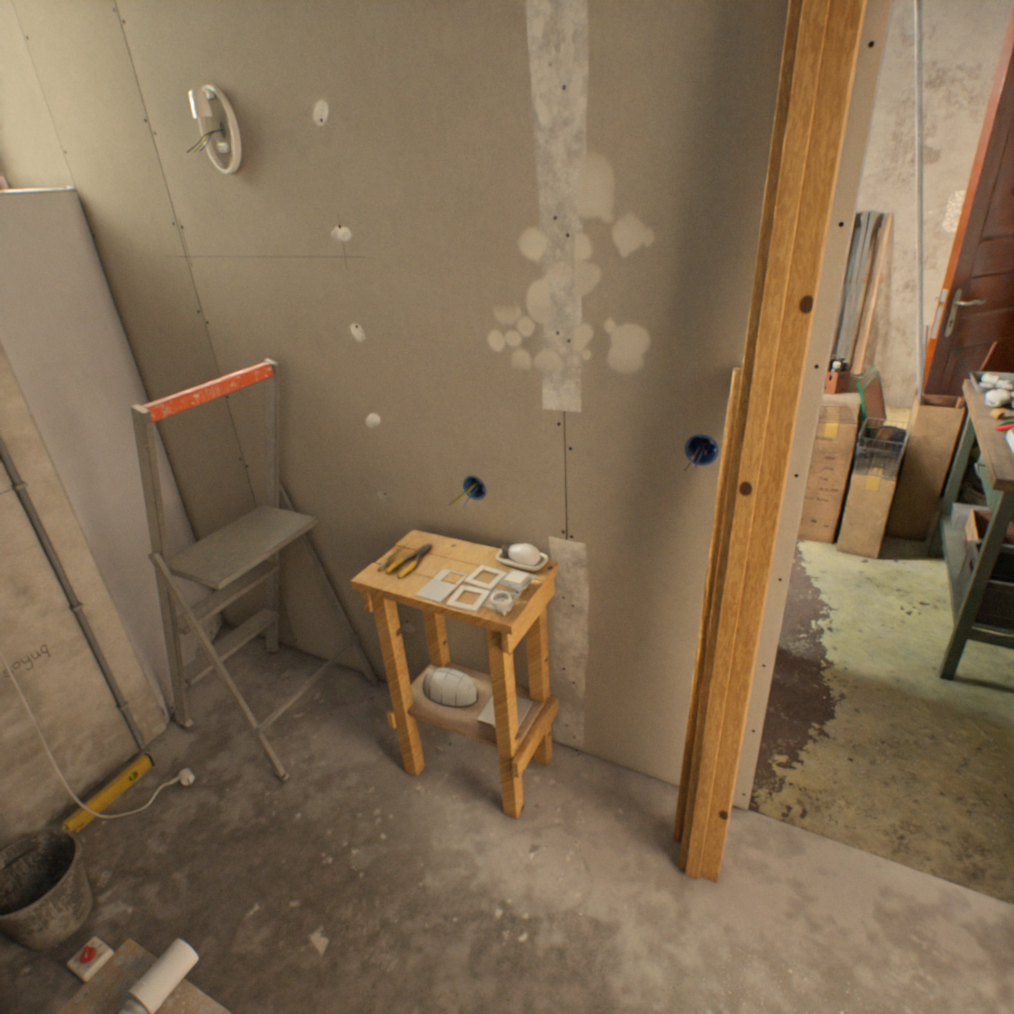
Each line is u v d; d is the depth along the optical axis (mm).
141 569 2168
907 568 2827
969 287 2868
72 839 1670
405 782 1990
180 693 2136
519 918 1610
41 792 1898
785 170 1006
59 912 1583
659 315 1316
